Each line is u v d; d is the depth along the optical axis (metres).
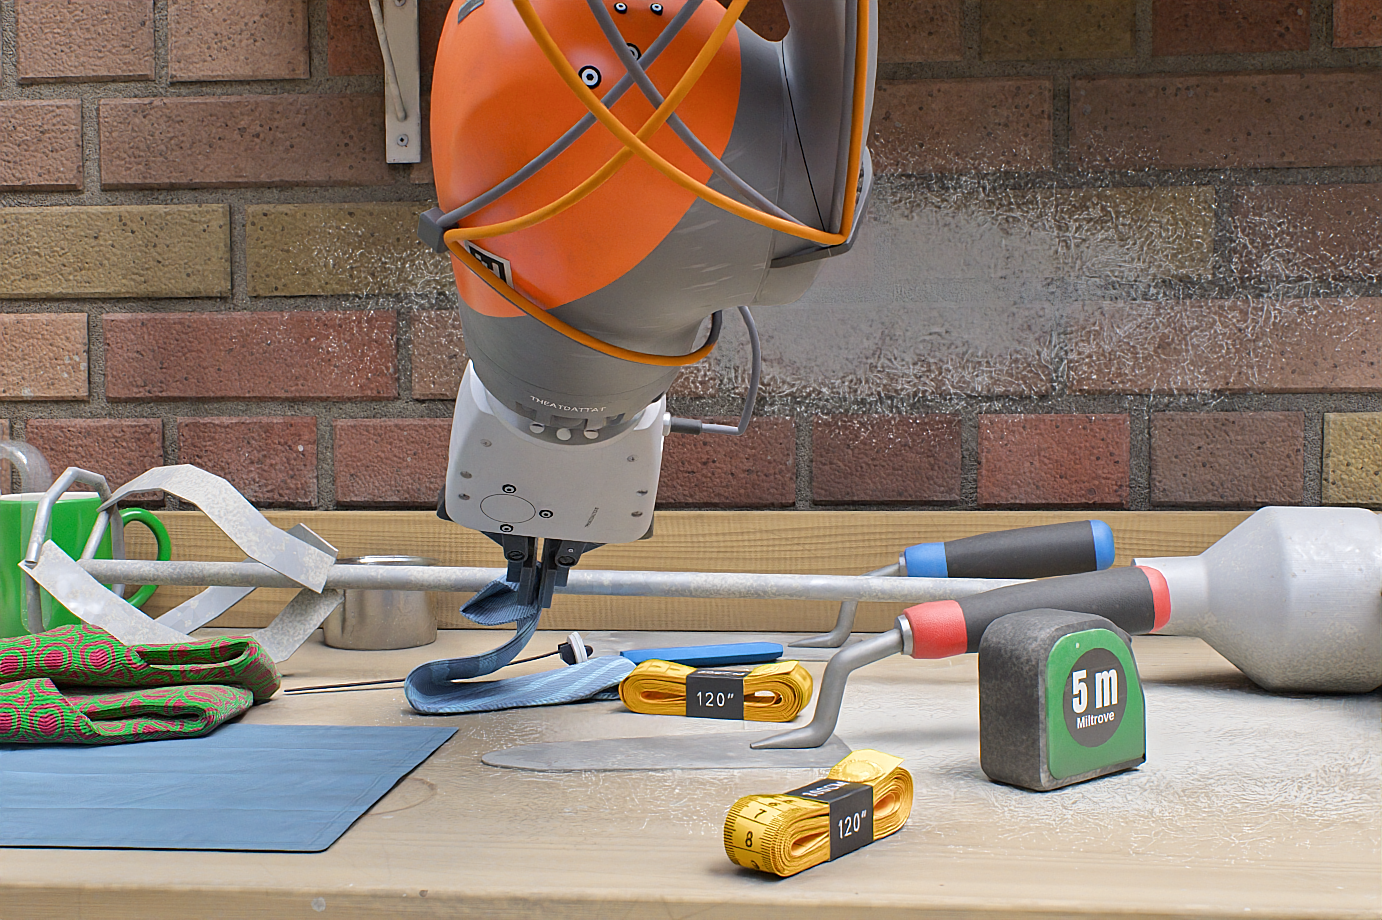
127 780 0.746
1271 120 1.138
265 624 1.189
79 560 1.005
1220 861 0.618
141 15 1.216
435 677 0.917
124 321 1.229
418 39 1.190
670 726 0.852
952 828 0.664
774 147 0.630
